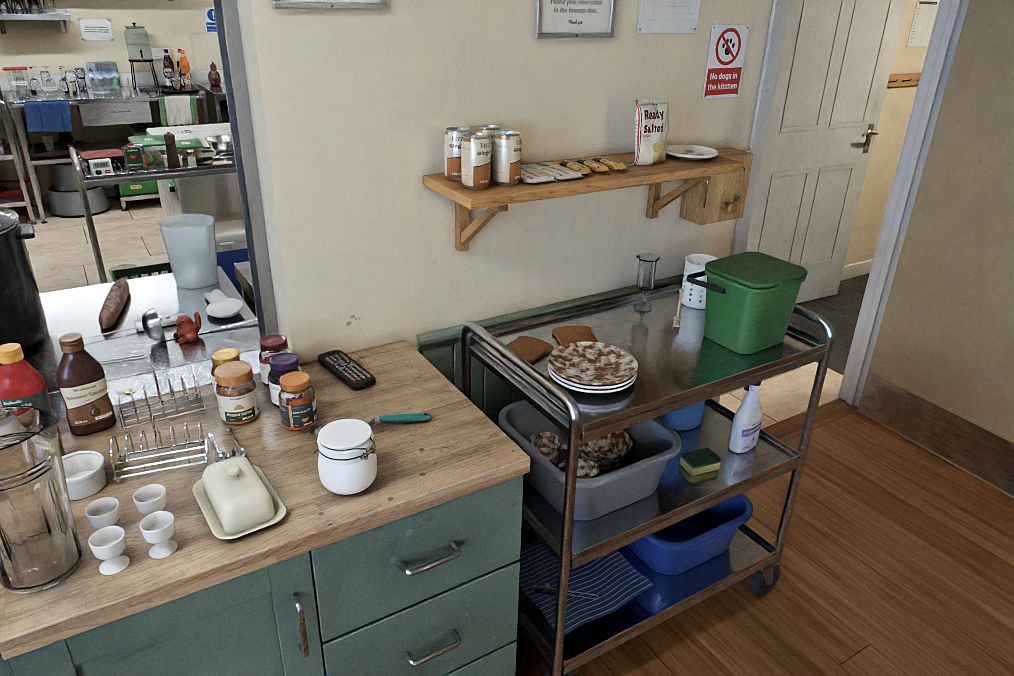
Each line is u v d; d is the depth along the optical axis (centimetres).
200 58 615.7
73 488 125.0
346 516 124.4
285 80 147.6
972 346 280.3
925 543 254.5
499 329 191.7
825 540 254.5
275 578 122.6
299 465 137.1
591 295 215.9
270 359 152.5
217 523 120.8
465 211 179.3
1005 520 266.9
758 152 229.1
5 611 104.0
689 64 202.2
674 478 194.1
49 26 553.9
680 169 184.7
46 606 105.0
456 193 158.7
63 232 533.4
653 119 182.8
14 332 169.7
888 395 316.6
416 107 164.7
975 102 262.6
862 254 490.6
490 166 160.4
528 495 186.0
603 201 204.8
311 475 134.4
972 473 289.9
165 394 159.3
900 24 392.7
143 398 157.3
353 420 131.4
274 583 122.9
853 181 426.1
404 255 177.7
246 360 174.1
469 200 154.3
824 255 440.8
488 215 167.0
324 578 128.3
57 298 204.2
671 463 200.2
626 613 196.6
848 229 441.7
